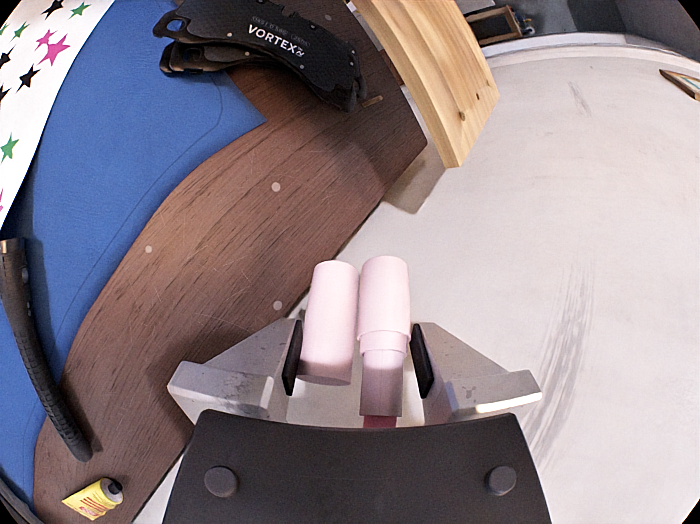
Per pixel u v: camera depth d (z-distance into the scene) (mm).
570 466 62
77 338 113
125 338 144
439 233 244
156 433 156
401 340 90
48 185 84
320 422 166
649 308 77
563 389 94
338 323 98
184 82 144
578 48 427
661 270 79
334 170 258
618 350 82
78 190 106
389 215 320
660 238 87
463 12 562
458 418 52
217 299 197
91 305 123
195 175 171
